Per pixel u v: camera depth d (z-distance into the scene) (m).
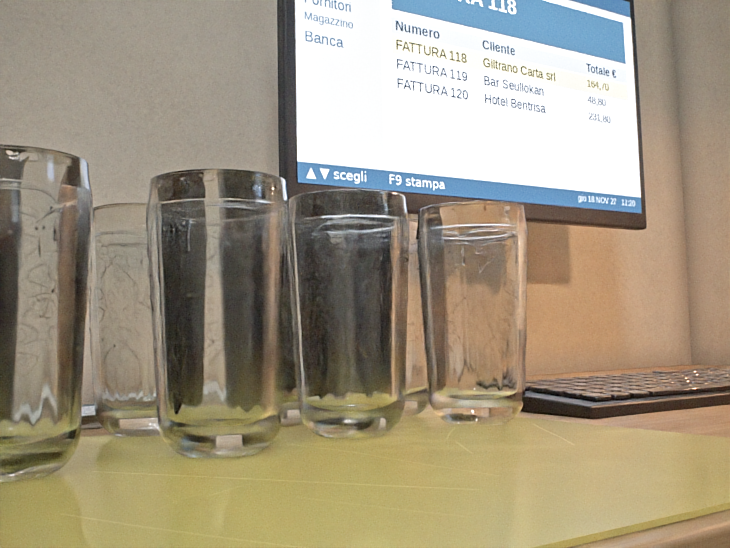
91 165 0.850
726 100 1.297
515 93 0.977
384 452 0.416
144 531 0.254
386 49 0.881
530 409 0.621
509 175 0.961
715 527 0.252
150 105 0.889
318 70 0.834
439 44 0.921
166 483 0.339
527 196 0.974
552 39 1.017
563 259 1.203
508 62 0.975
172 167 0.897
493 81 0.959
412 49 0.900
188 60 0.916
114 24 0.874
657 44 1.360
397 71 0.887
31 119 0.821
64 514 0.280
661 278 1.318
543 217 0.986
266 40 0.970
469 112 0.936
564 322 1.195
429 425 0.533
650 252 1.308
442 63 0.921
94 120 0.855
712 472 0.331
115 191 0.862
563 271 1.201
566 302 1.200
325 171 0.829
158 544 0.238
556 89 1.014
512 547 0.226
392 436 0.481
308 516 0.272
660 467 0.348
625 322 1.265
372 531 0.249
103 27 0.867
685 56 1.363
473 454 0.402
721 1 1.306
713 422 0.523
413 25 0.903
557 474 0.339
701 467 0.344
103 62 0.865
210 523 0.264
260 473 0.360
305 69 0.826
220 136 0.930
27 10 0.826
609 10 1.080
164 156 0.893
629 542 0.236
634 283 1.282
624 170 1.070
